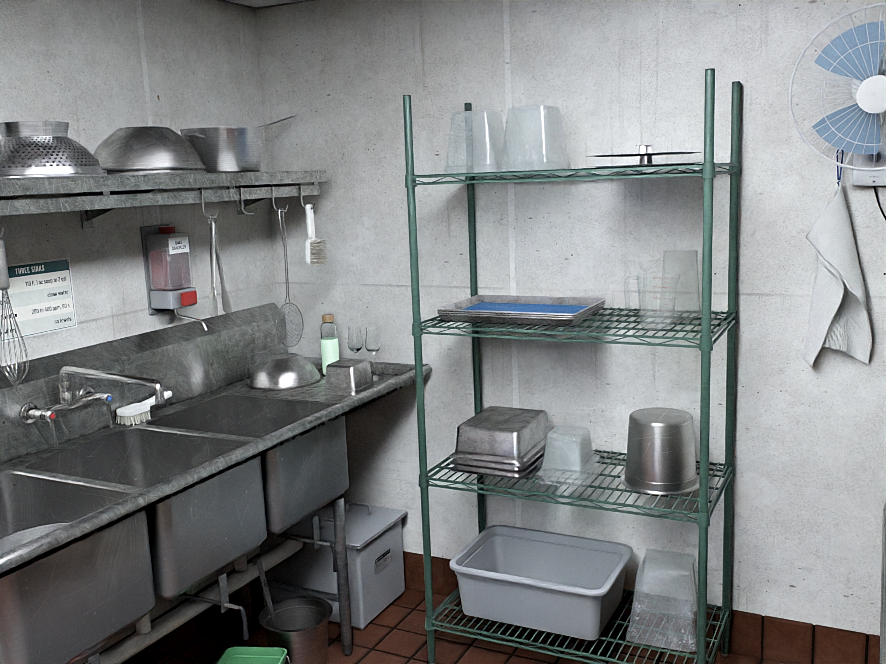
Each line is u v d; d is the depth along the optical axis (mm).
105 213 2732
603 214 2866
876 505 2649
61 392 2503
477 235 3080
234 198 2763
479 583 2831
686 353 2825
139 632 2527
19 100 2445
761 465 2781
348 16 3155
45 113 2522
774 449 2754
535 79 2888
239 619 3276
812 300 2590
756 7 2556
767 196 2633
